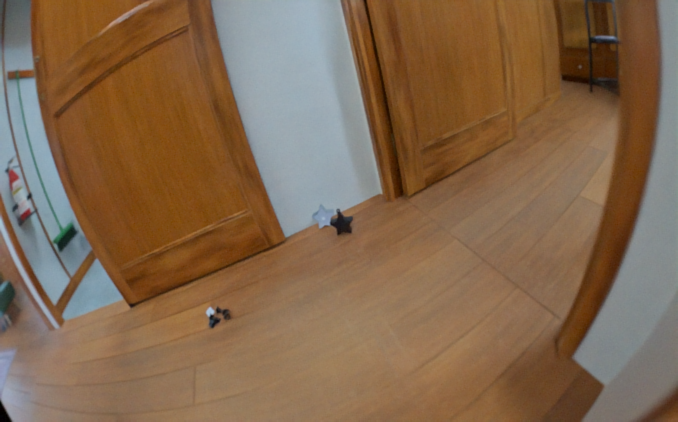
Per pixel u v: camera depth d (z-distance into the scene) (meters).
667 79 0.128
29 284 0.390
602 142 0.992
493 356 0.430
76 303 0.735
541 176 0.938
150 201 0.733
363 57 0.871
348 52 0.953
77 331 0.546
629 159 0.199
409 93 0.950
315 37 0.885
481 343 0.468
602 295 0.262
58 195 0.921
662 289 0.158
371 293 0.692
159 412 0.357
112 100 0.583
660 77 0.133
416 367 0.467
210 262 0.887
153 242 0.766
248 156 0.861
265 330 0.633
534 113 1.562
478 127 1.155
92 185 0.596
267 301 0.737
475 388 0.383
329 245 0.934
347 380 0.472
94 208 0.613
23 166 0.543
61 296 0.675
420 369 0.460
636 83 0.165
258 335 0.619
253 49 0.805
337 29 0.910
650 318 0.173
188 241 0.828
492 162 1.157
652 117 0.156
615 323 0.241
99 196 0.619
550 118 1.436
